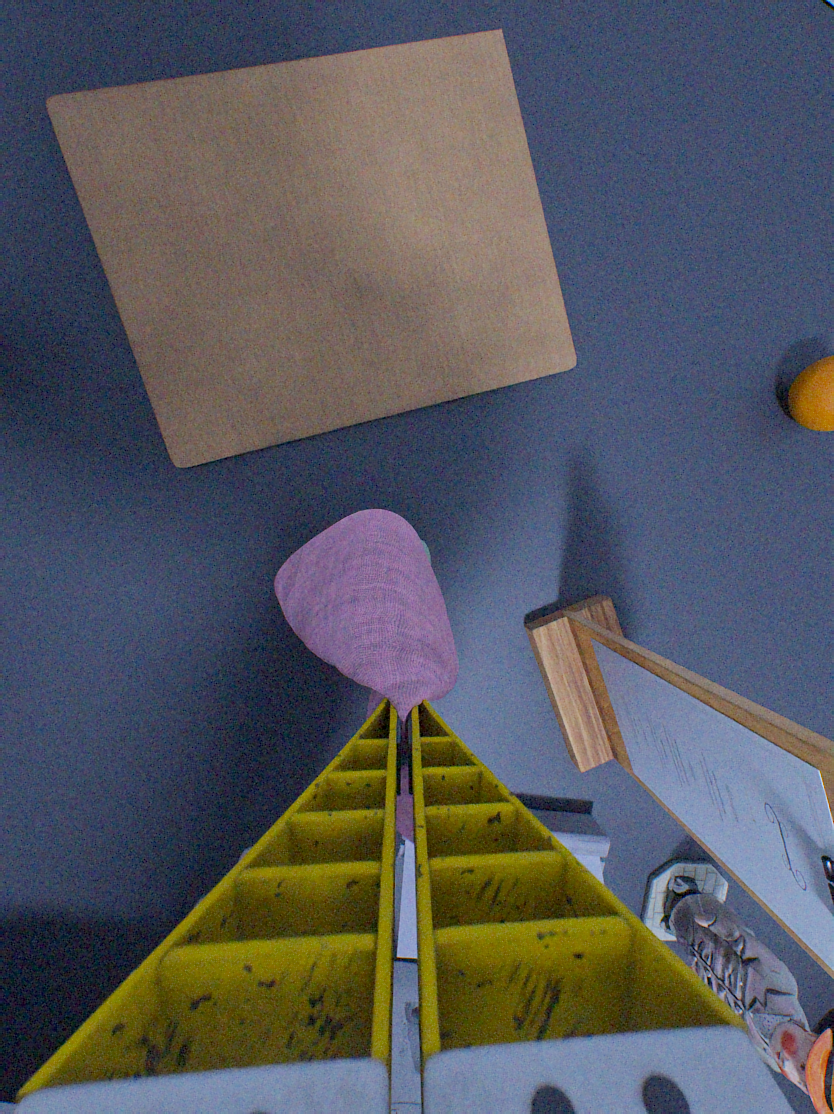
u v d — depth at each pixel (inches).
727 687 14.75
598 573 13.71
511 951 2.58
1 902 11.90
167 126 10.83
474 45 11.73
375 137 11.56
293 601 8.98
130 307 11.03
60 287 10.91
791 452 14.37
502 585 13.27
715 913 13.11
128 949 12.51
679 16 12.65
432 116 11.72
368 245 11.75
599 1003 2.69
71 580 11.50
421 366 12.22
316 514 12.28
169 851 12.45
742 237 13.49
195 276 11.19
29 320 10.87
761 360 13.93
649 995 2.56
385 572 7.61
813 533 14.75
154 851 12.39
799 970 16.20
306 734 12.76
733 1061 2.01
